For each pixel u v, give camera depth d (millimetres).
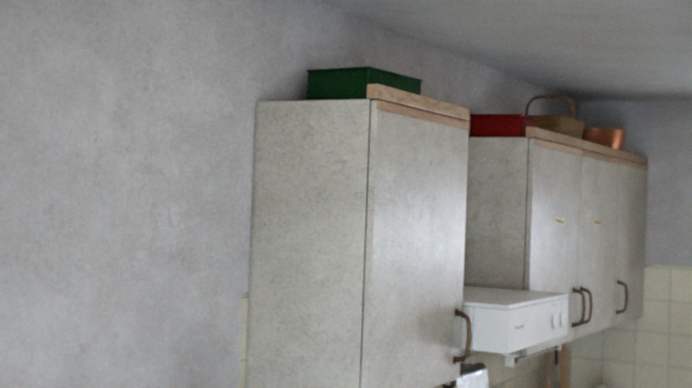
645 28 2904
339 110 2315
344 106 2309
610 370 4728
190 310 2229
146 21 2076
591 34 3032
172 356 2178
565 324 3138
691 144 4585
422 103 2479
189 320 2227
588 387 4776
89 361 1955
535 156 3248
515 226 3253
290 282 2364
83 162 1927
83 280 1935
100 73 1961
